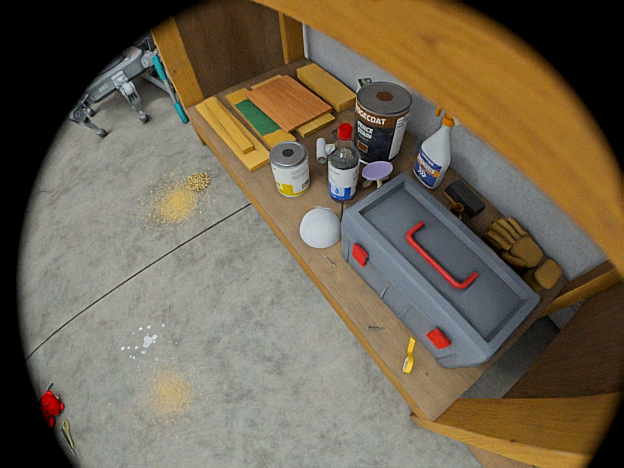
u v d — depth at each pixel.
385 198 0.602
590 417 0.238
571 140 0.102
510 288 0.524
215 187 1.106
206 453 0.753
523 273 0.739
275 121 0.929
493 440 0.363
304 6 0.179
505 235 0.730
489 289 0.524
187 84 0.940
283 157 0.734
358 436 0.772
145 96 1.376
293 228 0.794
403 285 0.547
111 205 1.086
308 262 0.754
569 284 0.706
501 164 0.753
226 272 0.964
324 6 0.165
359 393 0.816
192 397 0.811
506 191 0.791
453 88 0.135
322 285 0.751
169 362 0.849
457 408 0.568
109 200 1.097
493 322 0.500
